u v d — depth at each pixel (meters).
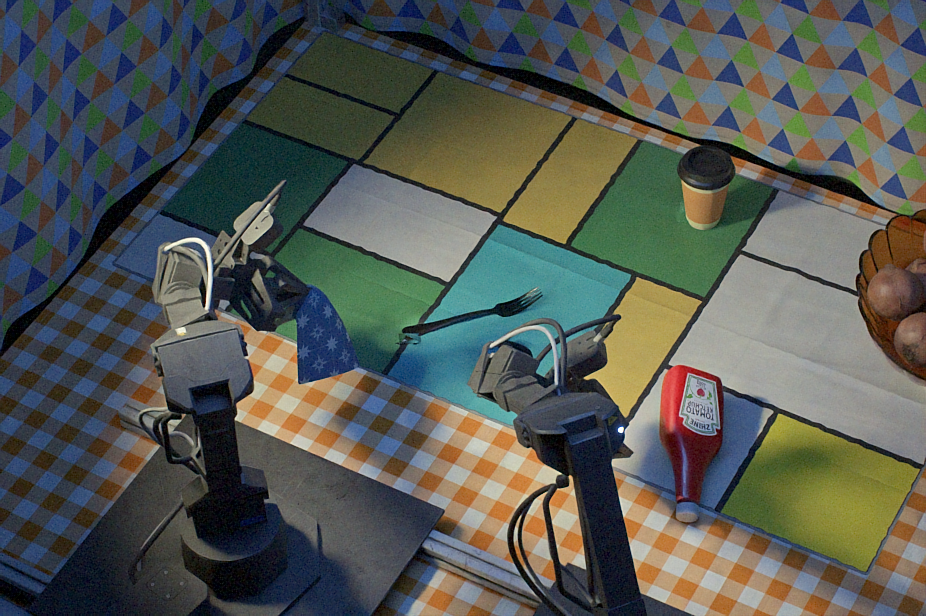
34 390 3.007
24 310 3.100
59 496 2.883
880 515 2.820
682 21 3.148
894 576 2.757
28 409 2.984
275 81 3.413
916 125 3.053
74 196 3.108
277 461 2.865
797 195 3.211
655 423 2.934
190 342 2.406
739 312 3.062
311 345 2.863
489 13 3.344
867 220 3.173
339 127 3.337
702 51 3.171
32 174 2.978
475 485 2.875
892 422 2.922
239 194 3.248
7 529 2.848
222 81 3.399
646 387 2.976
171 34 3.176
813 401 2.951
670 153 3.278
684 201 3.148
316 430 2.945
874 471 2.868
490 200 3.223
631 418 2.941
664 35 3.186
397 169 3.272
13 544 2.832
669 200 3.212
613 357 3.014
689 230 3.170
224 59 3.371
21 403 2.992
